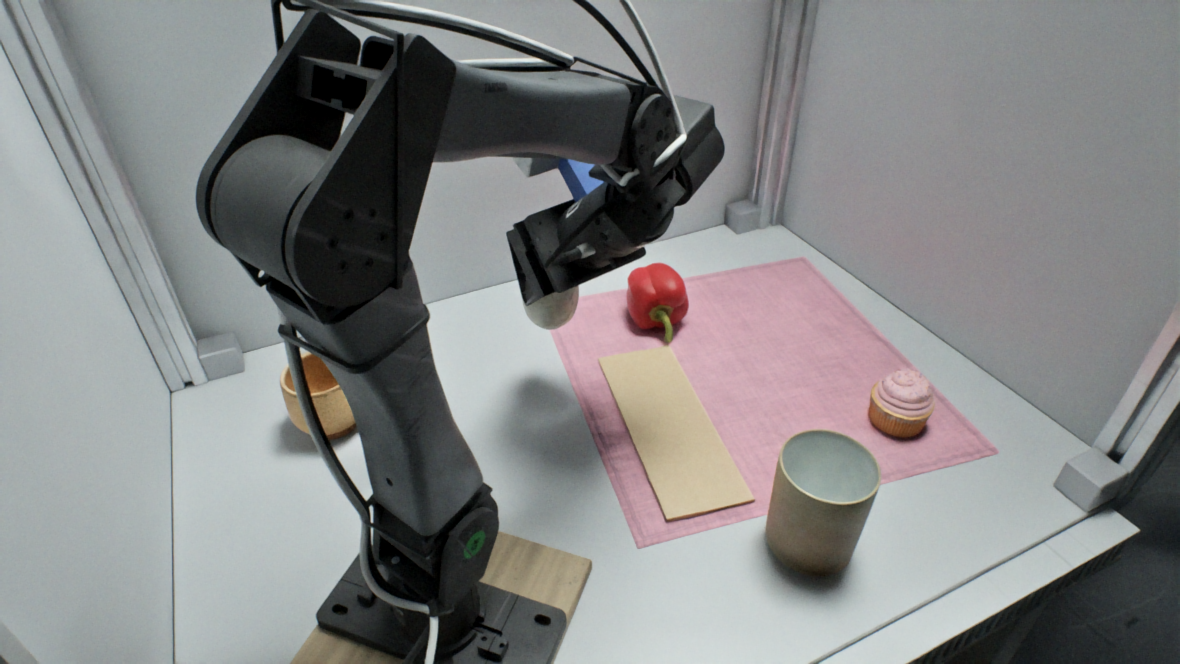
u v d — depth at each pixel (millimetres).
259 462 734
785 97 973
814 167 1002
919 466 716
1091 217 673
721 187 1065
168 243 768
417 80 318
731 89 977
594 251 602
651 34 881
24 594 375
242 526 672
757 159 1049
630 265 1017
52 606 401
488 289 975
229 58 700
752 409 783
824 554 597
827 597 606
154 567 590
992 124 739
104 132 676
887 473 710
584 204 595
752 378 823
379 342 365
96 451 536
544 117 409
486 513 500
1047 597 648
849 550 604
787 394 801
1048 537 652
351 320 345
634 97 480
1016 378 795
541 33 820
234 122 337
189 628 592
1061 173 688
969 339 839
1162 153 605
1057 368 746
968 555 636
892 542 648
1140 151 620
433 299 952
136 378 699
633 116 488
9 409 418
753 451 735
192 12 667
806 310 925
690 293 959
